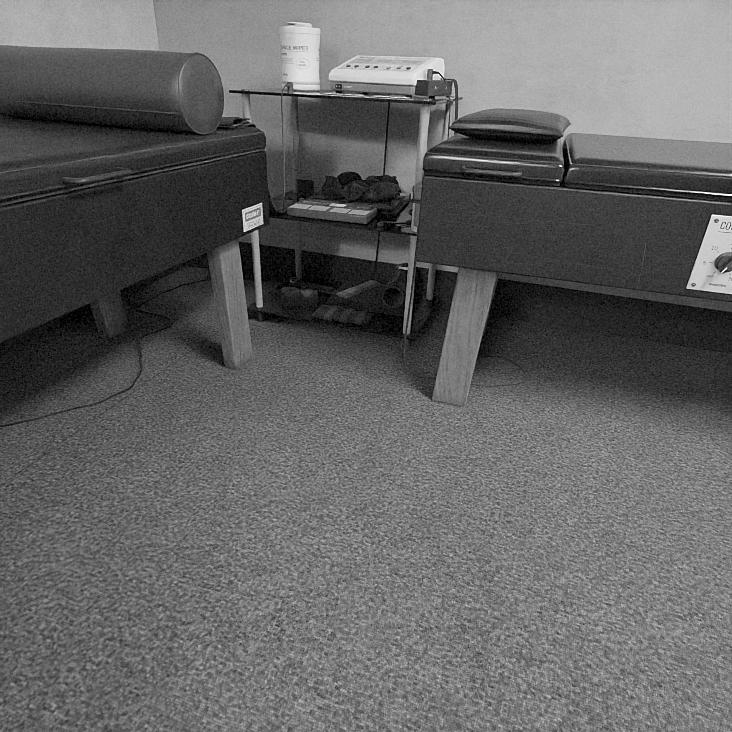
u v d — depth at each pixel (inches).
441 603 36.86
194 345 69.10
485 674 32.62
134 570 38.34
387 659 33.22
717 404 61.00
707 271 43.66
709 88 60.54
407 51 68.94
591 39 62.07
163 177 43.58
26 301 34.51
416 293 79.01
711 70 59.77
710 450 53.32
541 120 50.93
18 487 45.28
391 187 71.07
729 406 60.71
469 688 31.84
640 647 34.54
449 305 82.61
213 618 35.25
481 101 68.71
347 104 74.37
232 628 34.67
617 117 64.65
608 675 32.84
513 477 48.66
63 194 35.52
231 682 31.65
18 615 34.95
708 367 68.85
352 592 37.37
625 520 44.43
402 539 41.76
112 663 32.39
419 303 78.63
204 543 40.71
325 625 35.09
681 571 40.02
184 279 89.91
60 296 36.81
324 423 54.99
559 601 37.34
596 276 46.50
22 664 32.15
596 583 38.78
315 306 76.25
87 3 66.98
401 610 36.27
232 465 48.72
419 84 59.89
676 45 59.80
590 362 68.90
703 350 73.17
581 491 47.35
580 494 47.00
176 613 35.47
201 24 76.06
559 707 31.07
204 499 44.81
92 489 45.38
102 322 68.38
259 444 51.56
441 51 67.67
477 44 66.04
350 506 44.70
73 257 37.14
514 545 41.63
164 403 57.15
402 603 36.74
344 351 69.13
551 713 30.76
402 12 67.15
